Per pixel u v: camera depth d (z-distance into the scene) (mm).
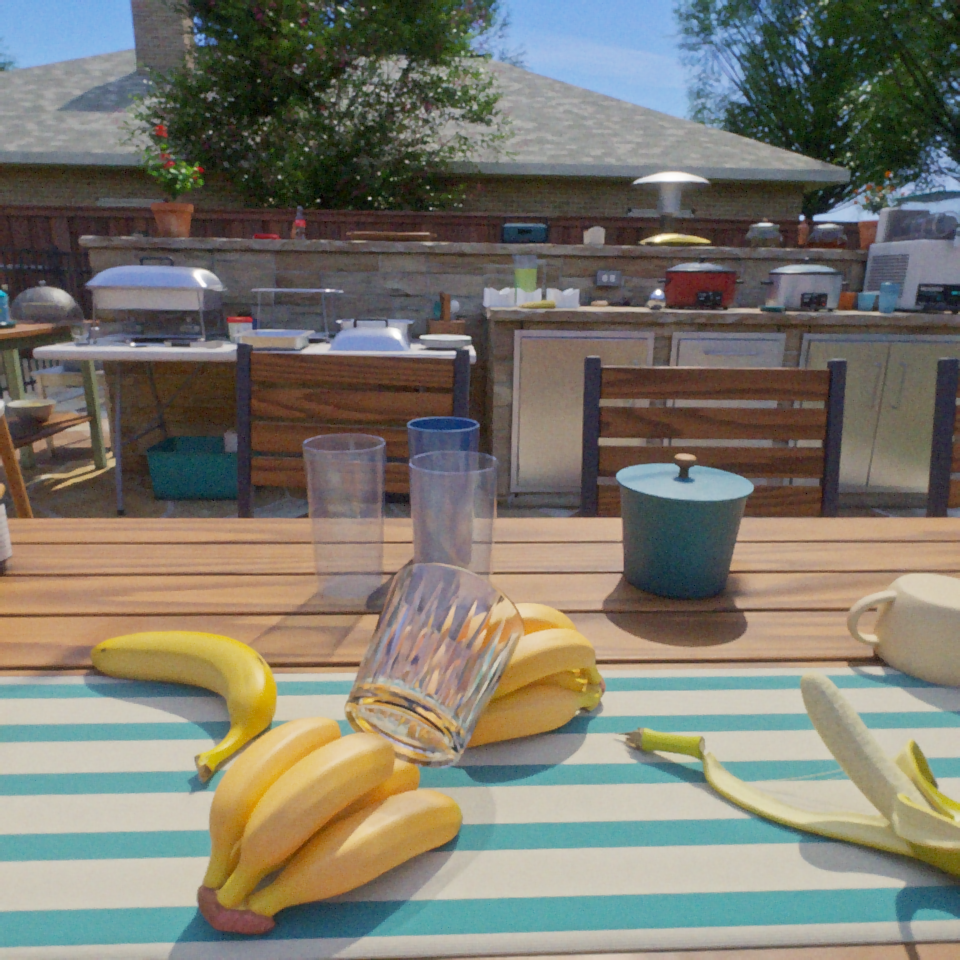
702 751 446
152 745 459
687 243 3682
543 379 3171
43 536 826
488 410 3577
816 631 627
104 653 529
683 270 3266
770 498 1374
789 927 336
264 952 319
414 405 1471
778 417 1355
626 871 366
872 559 795
